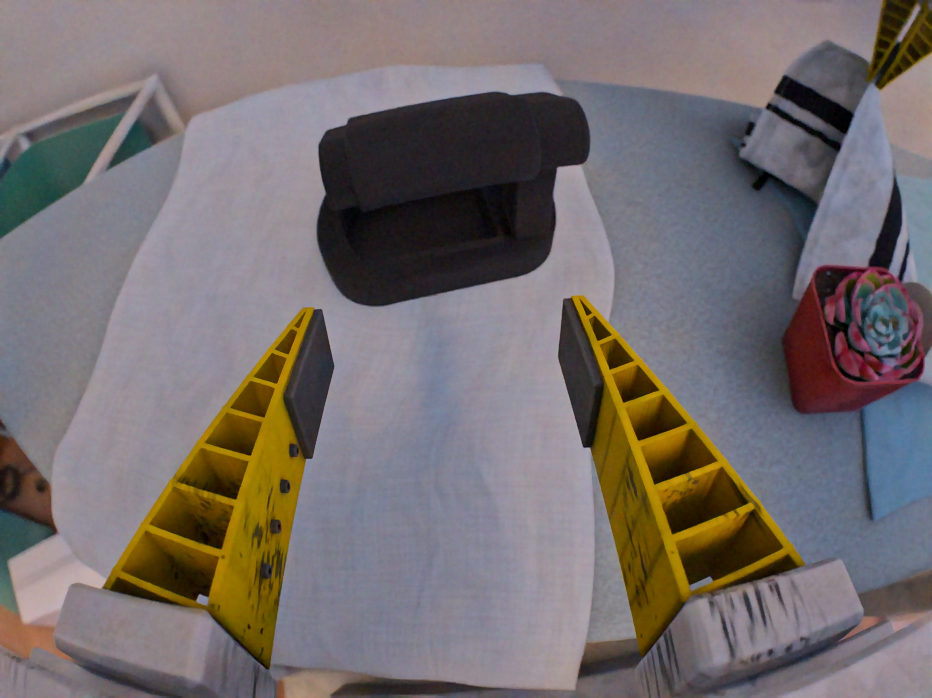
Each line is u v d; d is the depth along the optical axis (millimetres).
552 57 572
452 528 217
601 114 335
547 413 239
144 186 321
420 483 226
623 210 294
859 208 241
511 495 223
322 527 217
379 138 167
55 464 222
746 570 59
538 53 568
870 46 444
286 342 109
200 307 270
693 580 78
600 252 278
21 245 308
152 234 297
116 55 506
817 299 198
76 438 232
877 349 174
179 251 289
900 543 197
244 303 269
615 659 718
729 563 74
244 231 292
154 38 498
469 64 589
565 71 591
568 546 211
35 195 624
